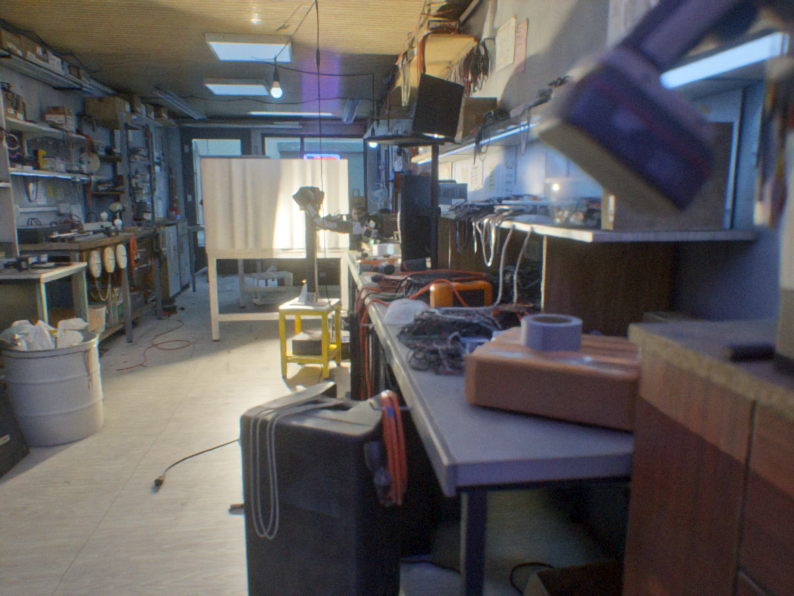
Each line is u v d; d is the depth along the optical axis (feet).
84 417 9.669
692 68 3.465
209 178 15.369
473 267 8.883
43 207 15.712
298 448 4.777
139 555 6.536
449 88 8.351
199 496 7.822
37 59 14.155
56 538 6.863
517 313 5.322
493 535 6.915
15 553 6.575
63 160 15.741
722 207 4.231
